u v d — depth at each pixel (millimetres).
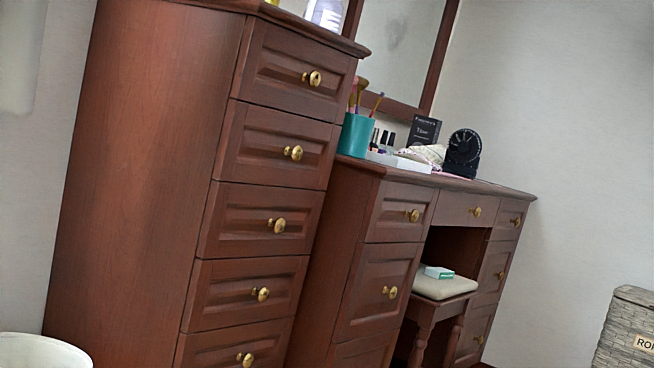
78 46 1497
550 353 2894
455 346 2560
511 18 2805
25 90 1184
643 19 2565
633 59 2603
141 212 1492
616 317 2366
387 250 1874
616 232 2714
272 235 1610
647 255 2668
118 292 1550
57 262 1634
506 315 2966
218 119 1370
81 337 1622
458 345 2662
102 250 1559
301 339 1869
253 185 1484
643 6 2558
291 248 1687
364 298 1863
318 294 1829
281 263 1674
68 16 1449
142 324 1526
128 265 1526
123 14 1457
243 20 1318
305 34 1436
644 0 2554
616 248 2721
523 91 2820
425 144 2739
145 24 1431
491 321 2922
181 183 1432
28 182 1518
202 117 1388
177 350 1489
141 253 1504
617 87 2644
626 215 2688
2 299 1567
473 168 2438
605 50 2647
